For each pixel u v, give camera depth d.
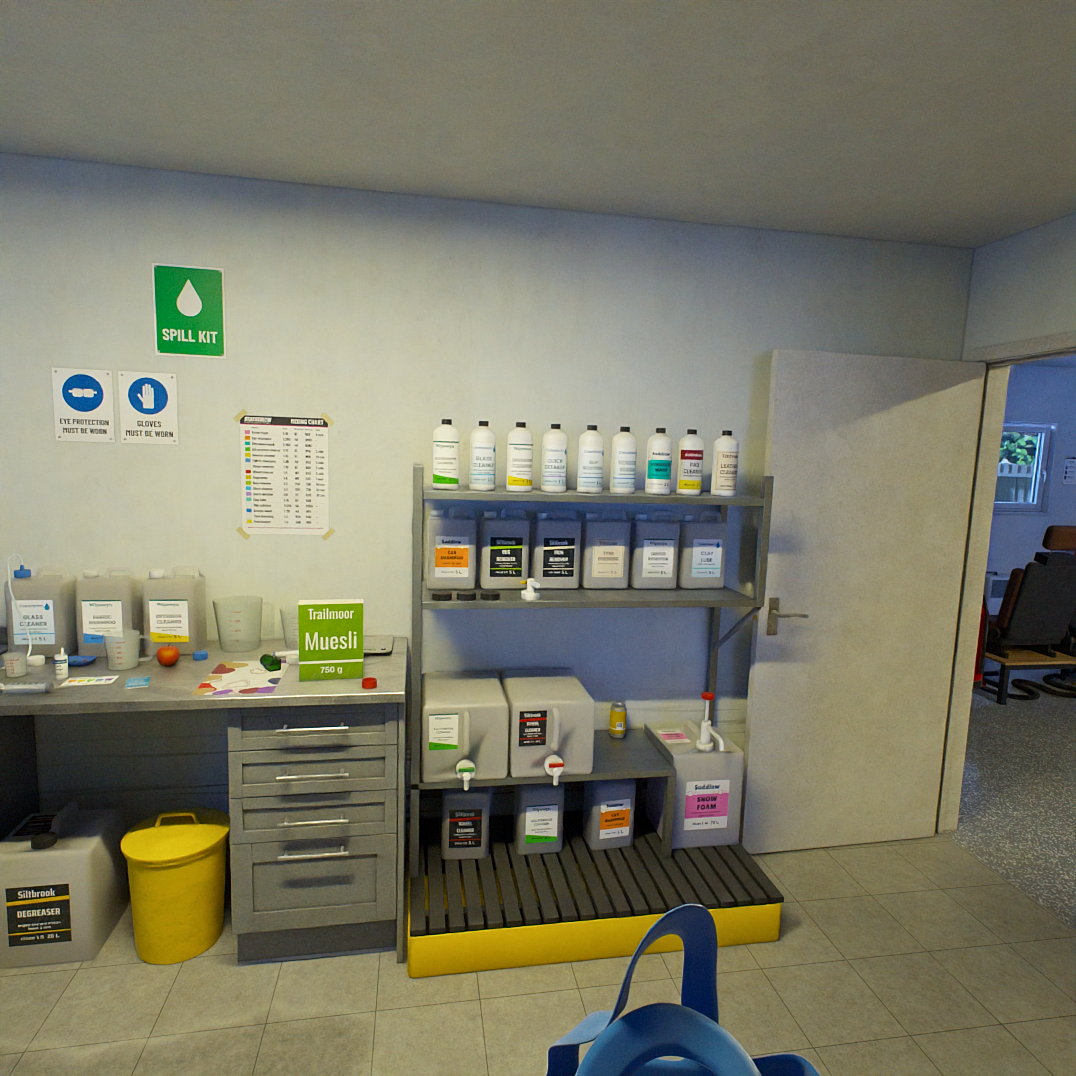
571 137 1.985
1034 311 2.596
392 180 2.349
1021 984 2.227
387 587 2.634
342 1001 2.062
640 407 2.717
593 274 2.618
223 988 2.098
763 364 2.784
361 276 2.474
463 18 1.457
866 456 2.750
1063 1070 1.918
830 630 2.819
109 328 2.355
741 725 2.979
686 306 2.697
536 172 2.240
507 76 1.675
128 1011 2.006
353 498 2.569
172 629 2.337
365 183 2.384
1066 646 5.032
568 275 2.602
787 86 1.680
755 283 2.734
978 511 2.930
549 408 2.654
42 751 2.493
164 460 2.439
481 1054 1.898
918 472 2.809
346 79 1.714
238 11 1.462
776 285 2.750
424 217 2.486
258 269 2.412
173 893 2.149
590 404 2.680
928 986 2.202
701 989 0.759
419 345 2.540
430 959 2.157
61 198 2.282
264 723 2.052
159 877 2.130
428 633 2.685
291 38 1.551
